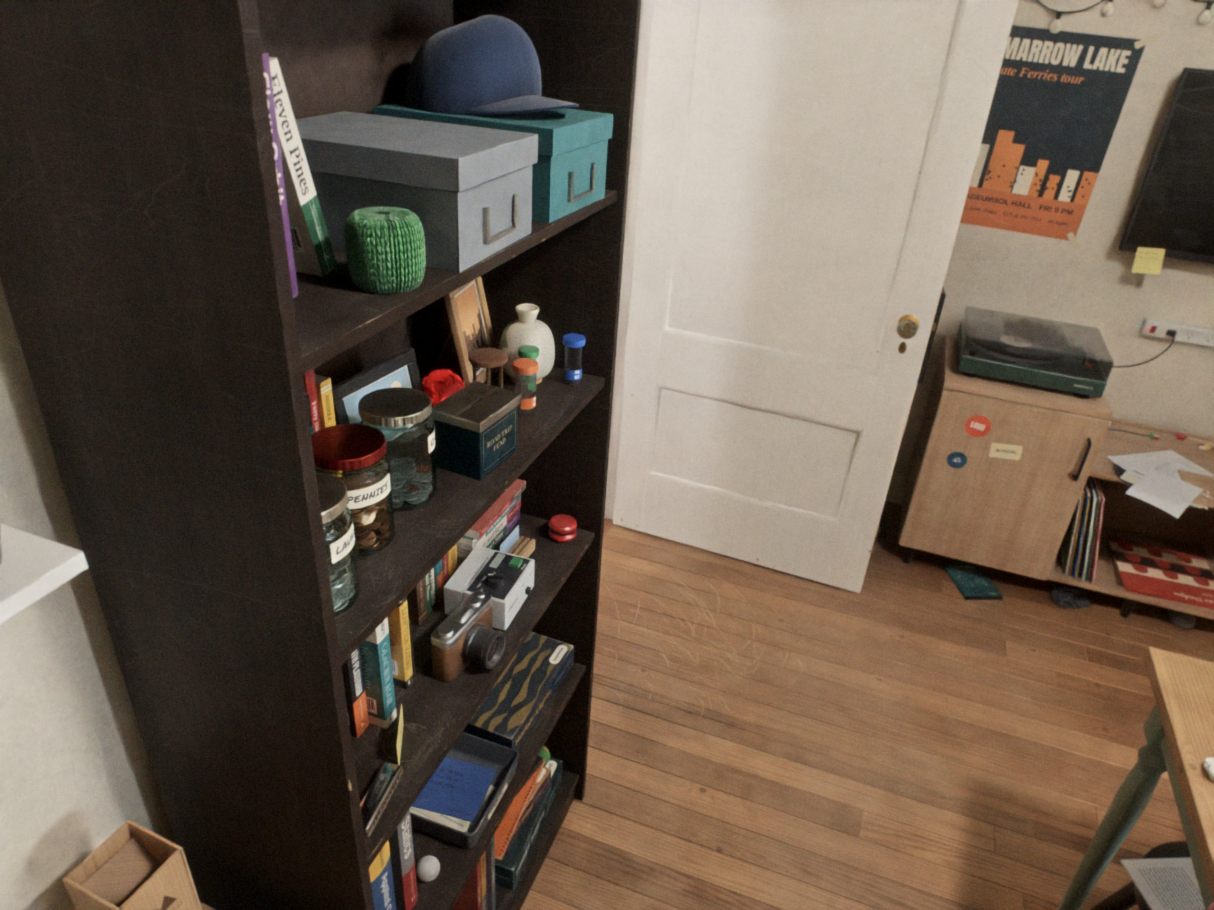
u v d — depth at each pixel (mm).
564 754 1935
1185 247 2515
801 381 2498
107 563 840
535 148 981
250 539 741
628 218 2522
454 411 1094
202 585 798
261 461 690
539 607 1401
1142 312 2714
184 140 571
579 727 1874
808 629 2590
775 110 2201
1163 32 2372
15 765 873
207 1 517
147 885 877
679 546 2937
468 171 837
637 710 2255
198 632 837
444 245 867
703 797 2021
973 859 1916
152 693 925
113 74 567
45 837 930
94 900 860
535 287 1412
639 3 1160
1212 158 2393
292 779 902
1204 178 2421
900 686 2396
